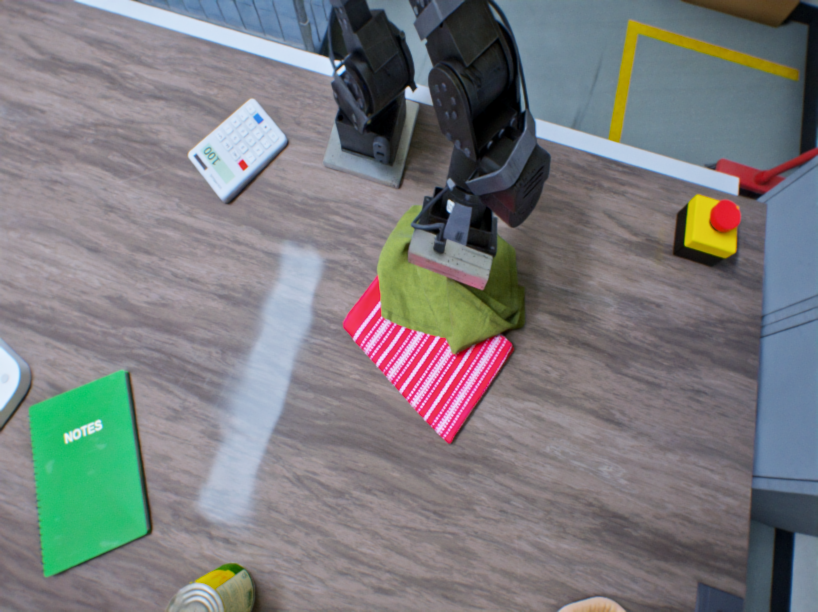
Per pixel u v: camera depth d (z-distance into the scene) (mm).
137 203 727
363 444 645
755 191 1450
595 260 707
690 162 1568
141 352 674
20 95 770
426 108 766
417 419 653
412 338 668
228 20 1483
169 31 800
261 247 711
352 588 604
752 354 674
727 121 1603
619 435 648
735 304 691
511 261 704
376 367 669
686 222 687
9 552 613
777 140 1587
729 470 638
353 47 564
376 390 662
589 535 619
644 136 1590
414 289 681
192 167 741
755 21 1696
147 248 710
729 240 656
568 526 622
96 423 639
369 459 641
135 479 623
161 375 666
